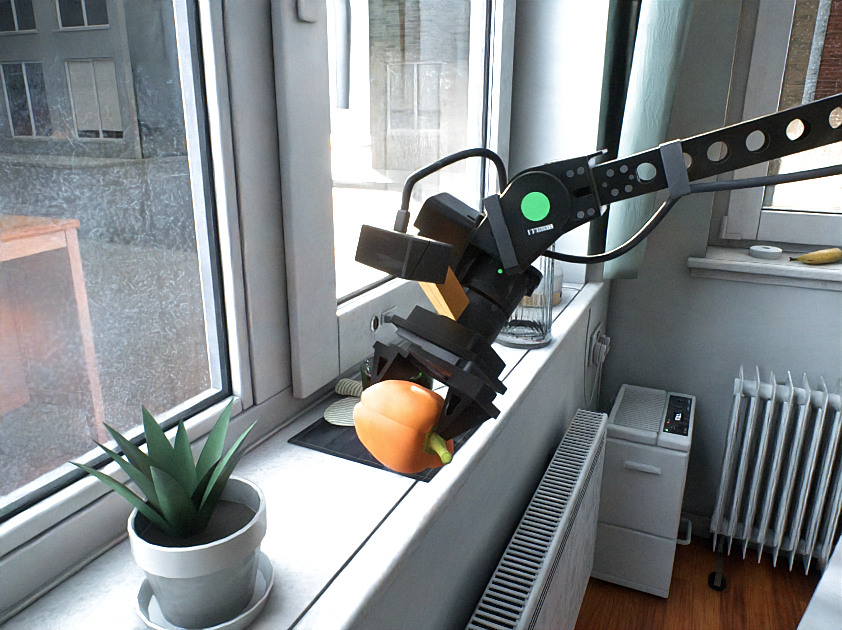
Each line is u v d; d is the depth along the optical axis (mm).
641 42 1271
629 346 1951
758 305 1770
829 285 1675
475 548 939
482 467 916
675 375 1916
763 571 1856
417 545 604
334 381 906
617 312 1938
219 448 518
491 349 551
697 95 1694
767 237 1880
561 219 515
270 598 515
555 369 1317
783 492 1700
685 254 1813
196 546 444
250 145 680
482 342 539
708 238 1960
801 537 1748
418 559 726
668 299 1865
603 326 1909
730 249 1911
